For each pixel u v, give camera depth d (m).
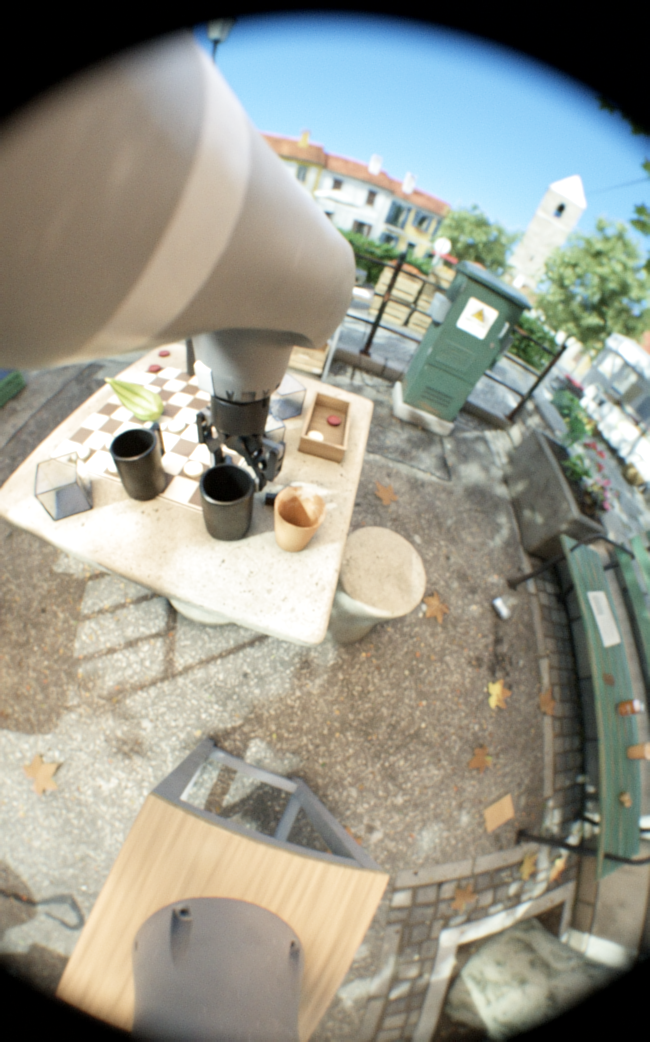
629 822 0.543
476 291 1.287
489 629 1.393
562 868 0.739
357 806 0.858
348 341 2.521
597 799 0.894
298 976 0.146
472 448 2.267
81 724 0.763
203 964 0.121
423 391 1.958
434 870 0.745
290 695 1.029
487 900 0.667
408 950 0.531
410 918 0.622
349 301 0.192
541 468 1.702
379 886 0.268
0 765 0.566
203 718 0.909
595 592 1.115
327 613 0.460
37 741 0.671
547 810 0.924
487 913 0.632
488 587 1.535
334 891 0.256
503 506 1.971
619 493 3.211
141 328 0.081
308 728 0.980
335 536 0.533
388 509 1.628
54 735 0.707
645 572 1.027
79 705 0.793
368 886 0.266
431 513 1.707
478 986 0.357
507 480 2.081
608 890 0.518
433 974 0.454
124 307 0.063
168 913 0.184
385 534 0.956
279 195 0.077
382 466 1.807
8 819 0.477
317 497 0.452
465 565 1.570
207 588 0.427
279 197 0.078
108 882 0.193
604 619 1.041
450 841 0.819
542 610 1.573
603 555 1.427
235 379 0.253
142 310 0.071
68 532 0.403
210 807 0.754
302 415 0.692
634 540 1.129
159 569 0.420
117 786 0.698
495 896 0.681
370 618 0.863
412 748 1.014
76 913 0.383
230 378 0.252
